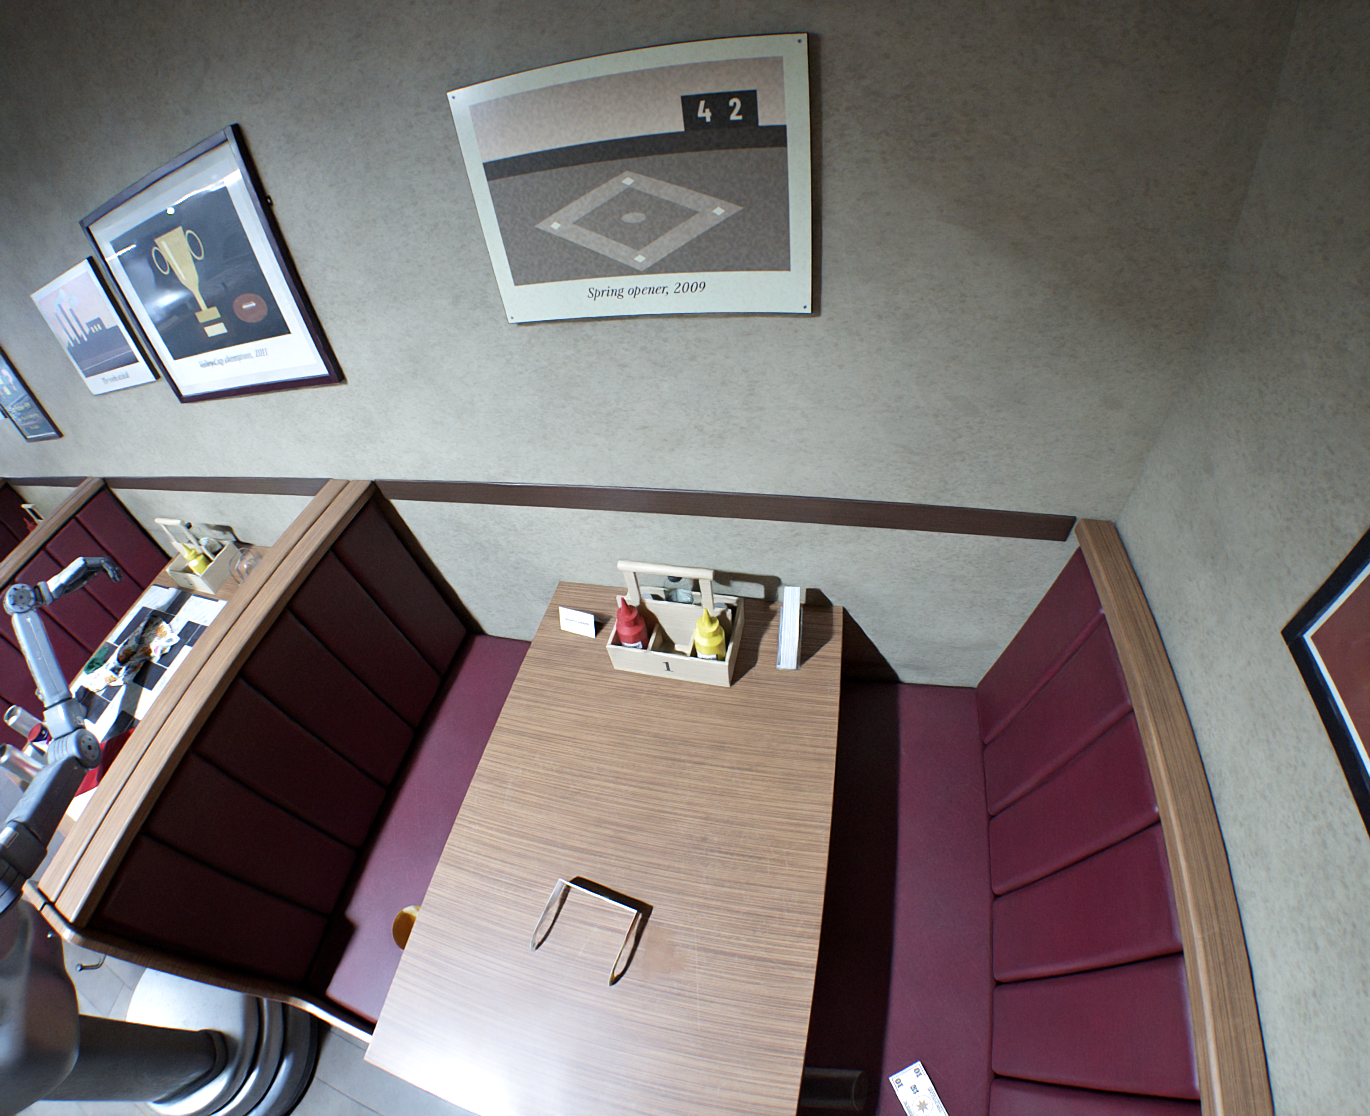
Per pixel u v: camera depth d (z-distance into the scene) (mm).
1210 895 443
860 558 1119
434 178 720
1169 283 597
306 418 1154
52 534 1425
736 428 960
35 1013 498
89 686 1205
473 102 616
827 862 844
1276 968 348
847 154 610
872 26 491
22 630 875
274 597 984
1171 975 440
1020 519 949
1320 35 293
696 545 1192
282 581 1015
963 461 902
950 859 1036
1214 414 607
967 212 624
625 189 684
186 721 774
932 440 888
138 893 626
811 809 915
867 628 1275
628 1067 638
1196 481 654
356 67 597
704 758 1010
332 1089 1034
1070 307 671
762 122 590
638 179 671
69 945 1217
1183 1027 389
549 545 1295
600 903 830
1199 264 563
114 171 725
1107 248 597
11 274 951
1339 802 336
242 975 781
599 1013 700
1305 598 429
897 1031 809
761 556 1175
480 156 673
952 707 1296
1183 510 687
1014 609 1129
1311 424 423
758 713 1066
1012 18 440
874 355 807
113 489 1680
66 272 907
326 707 1102
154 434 1341
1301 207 390
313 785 1040
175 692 822
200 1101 789
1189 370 662
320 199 760
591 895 841
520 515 1240
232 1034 929
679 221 705
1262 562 507
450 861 893
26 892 508
